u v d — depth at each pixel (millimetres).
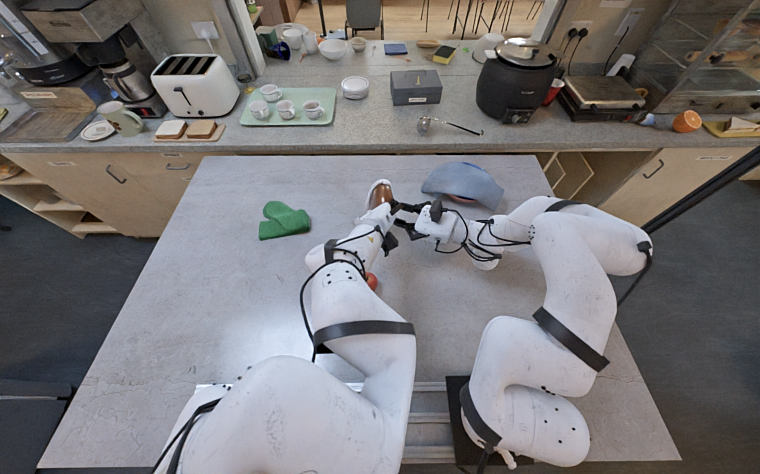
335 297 299
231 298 831
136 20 1181
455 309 815
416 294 841
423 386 687
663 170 1421
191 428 321
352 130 1274
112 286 1776
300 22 4239
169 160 1305
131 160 1301
